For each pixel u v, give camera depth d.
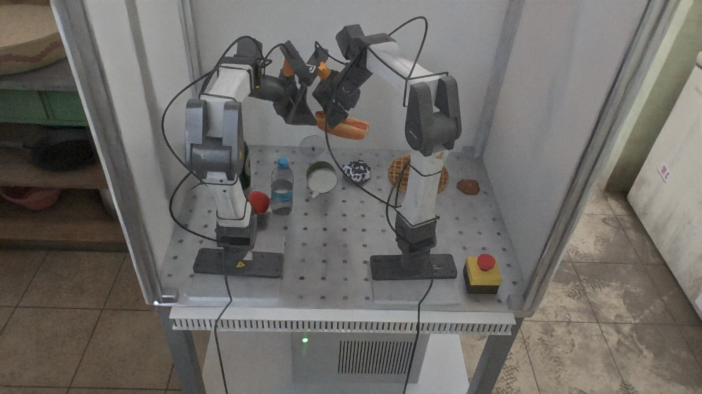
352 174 1.479
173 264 1.230
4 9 2.018
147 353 1.934
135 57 1.019
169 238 1.280
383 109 1.530
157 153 1.169
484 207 1.444
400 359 1.552
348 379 1.620
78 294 2.116
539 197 1.177
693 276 2.193
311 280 1.216
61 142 2.223
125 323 2.025
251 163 1.535
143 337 1.983
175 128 1.303
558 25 1.105
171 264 1.229
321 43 1.394
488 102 1.487
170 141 1.264
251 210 1.151
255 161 1.543
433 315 1.164
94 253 2.283
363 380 1.626
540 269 1.091
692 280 2.198
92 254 2.279
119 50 0.940
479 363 1.400
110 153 0.886
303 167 1.534
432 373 1.675
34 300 2.082
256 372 1.644
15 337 1.953
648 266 2.408
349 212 1.399
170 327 1.213
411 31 1.377
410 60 1.041
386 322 1.149
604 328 2.132
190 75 1.415
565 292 2.264
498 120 1.474
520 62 1.318
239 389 1.598
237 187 1.031
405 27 1.370
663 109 2.485
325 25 1.362
